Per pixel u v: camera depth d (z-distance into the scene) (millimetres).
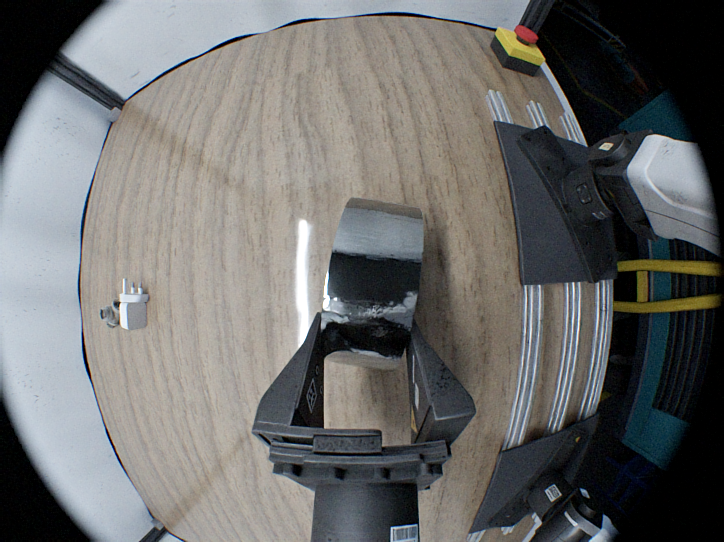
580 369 221
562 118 223
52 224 219
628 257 628
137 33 155
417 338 133
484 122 244
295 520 248
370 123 256
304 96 266
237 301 263
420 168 250
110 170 304
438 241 246
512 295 236
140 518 237
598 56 928
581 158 204
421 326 245
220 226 268
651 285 417
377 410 245
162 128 290
